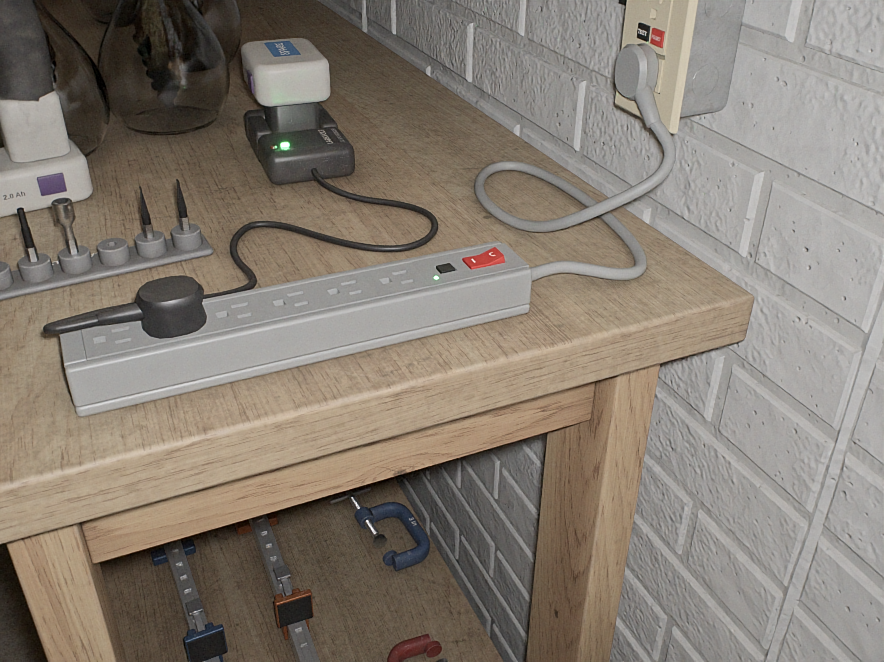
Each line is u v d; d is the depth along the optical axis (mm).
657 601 862
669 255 651
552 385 563
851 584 608
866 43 505
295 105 780
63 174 705
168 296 485
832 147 543
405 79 1016
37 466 451
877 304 541
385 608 1179
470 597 1371
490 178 771
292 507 1339
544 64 834
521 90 884
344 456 603
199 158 807
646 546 849
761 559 693
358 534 1292
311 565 1242
